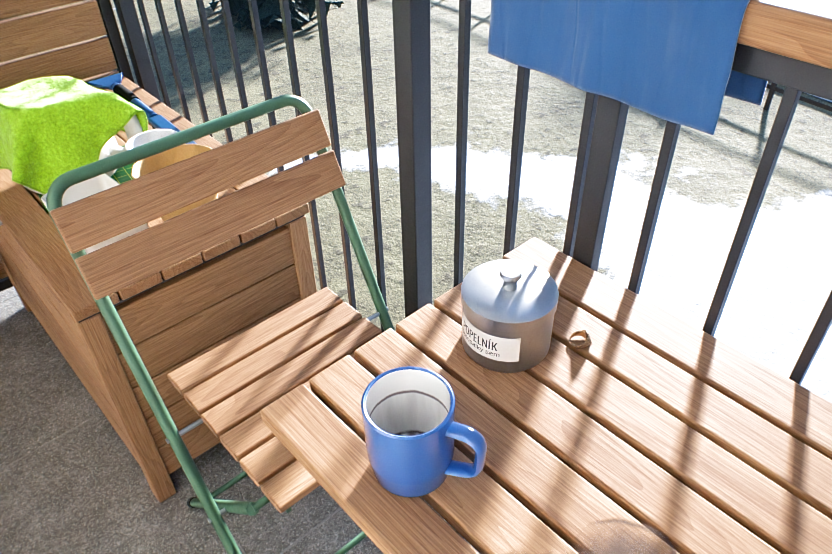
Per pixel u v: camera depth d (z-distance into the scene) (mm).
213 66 1529
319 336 1158
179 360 1312
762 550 581
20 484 1499
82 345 1241
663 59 664
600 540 590
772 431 674
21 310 1943
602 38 697
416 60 988
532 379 734
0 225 1315
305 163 1100
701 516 606
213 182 1013
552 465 650
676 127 727
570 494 626
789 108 629
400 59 998
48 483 1500
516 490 633
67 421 1632
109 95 1297
